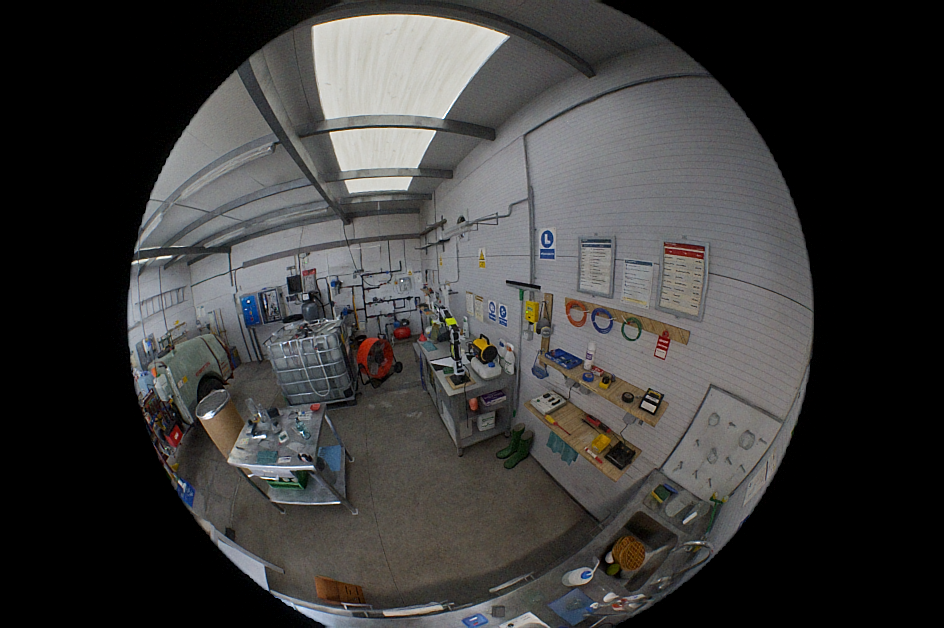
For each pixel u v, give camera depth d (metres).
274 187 1.470
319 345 2.178
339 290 4.092
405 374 3.428
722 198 0.268
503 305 1.889
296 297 3.762
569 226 1.067
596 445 0.817
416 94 0.874
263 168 1.016
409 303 5.014
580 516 1.002
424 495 1.364
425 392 2.935
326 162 1.509
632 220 0.708
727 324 0.367
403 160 1.999
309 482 1.052
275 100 0.290
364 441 1.933
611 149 0.654
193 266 1.852
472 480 1.538
